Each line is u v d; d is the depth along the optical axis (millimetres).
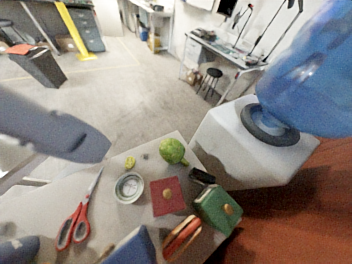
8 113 124
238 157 354
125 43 3035
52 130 160
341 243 174
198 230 274
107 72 2109
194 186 361
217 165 472
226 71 1895
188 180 370
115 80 1994
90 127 211
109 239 267
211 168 524
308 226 226
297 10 1062
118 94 1786
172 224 298
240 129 346
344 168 312
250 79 1568
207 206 244
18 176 321
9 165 304
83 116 1448
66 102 1548
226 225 228
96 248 256
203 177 303
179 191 254
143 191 334
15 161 312
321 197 271
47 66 1503
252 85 1637
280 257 205
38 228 262
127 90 1874
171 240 264
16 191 922
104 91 1784
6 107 123
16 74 1748
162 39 3140
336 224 201
